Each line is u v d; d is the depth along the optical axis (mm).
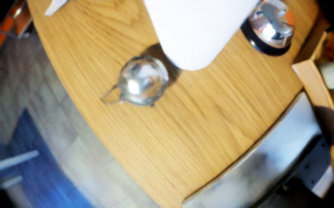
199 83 179
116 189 1139
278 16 127
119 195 1139
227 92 176
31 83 1192
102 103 189
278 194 145
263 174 163
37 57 1179
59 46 193
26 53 1197
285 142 160
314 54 124
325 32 119
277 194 146
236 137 177
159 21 81
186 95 180
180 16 64
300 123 157
